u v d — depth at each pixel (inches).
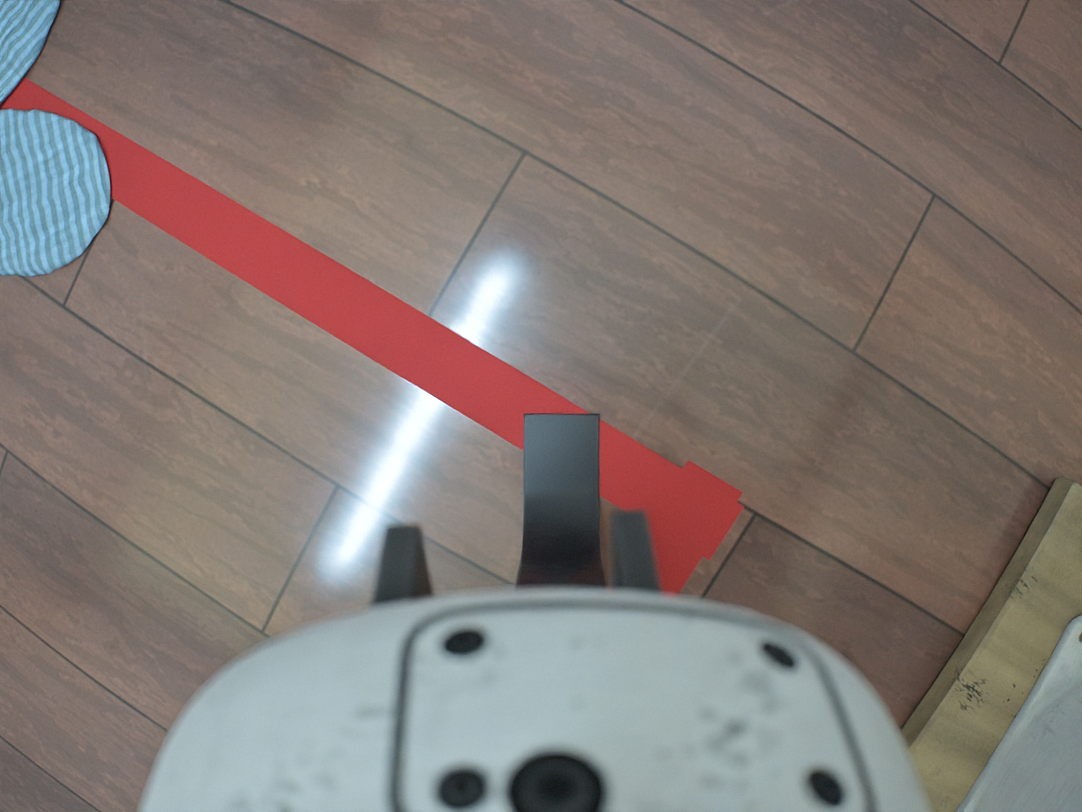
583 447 10.89
